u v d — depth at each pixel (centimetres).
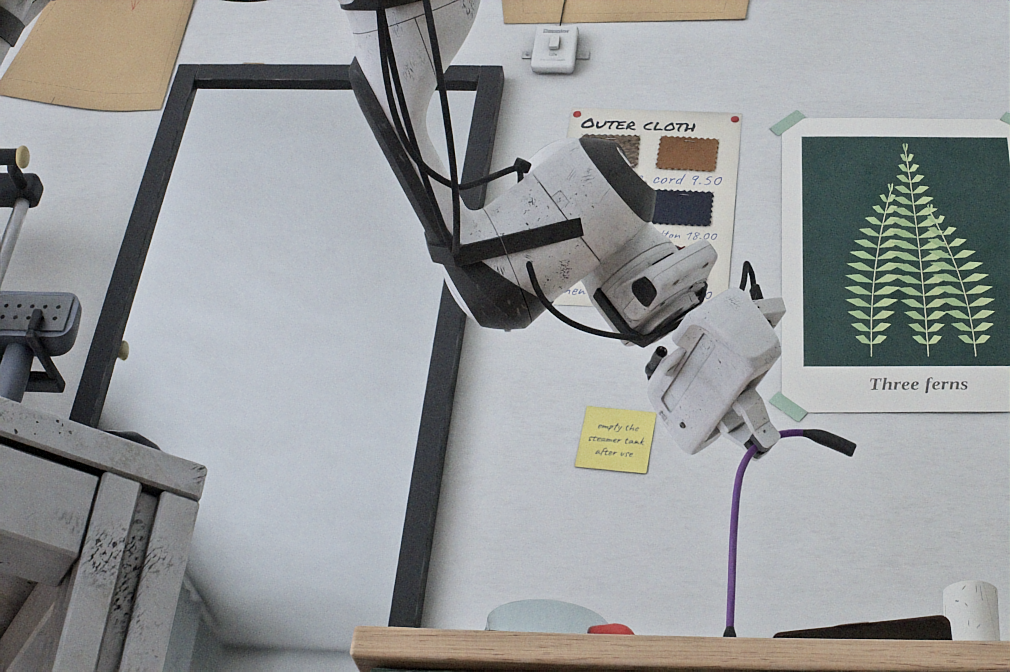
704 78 213.5
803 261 195.7
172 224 197.2
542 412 183.3
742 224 199.2
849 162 204.8
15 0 88.7
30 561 62.5
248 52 216.5
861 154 205.6
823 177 203.3
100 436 64.8
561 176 137.7
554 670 115.9
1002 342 188.8
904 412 183.4
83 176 203.7
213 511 173.8
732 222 199.2
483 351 188.2
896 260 195.9
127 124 208.9
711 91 212.1
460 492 177.2
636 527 174.8
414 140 130.2
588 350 188.3
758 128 208.4
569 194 137.0
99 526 62.9
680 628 167.9
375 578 169.3
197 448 178.5
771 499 176.9
